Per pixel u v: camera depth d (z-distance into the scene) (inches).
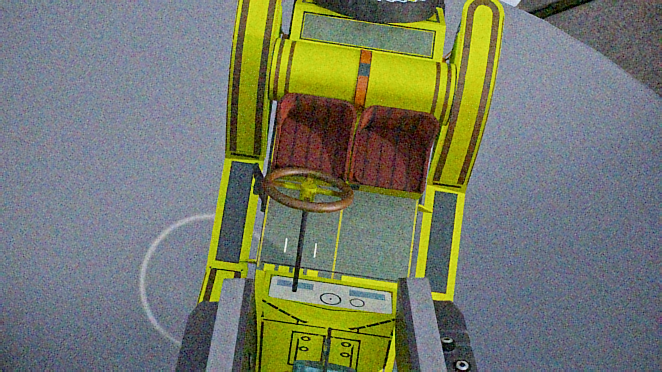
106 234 13.08
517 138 14.03
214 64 13.43
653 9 44.02
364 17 7.43
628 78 14.35
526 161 14.03
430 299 6.57
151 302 13.12
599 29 43.57
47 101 13.07
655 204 14.29
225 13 13.50
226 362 5.89
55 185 13.02
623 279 14.15
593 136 14.20
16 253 12.89
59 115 13.08
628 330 14.11
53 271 12.95
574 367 13.96
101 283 13.04
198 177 13.31
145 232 13.16
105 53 13.22
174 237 13.22
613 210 14.19
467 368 6.05
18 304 12.86
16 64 13.03
